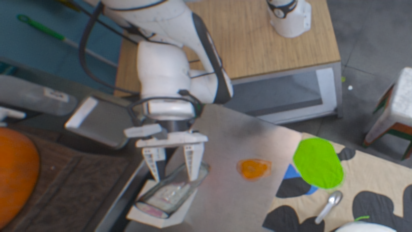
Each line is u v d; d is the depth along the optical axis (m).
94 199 0.529
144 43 0.386
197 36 0.394
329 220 0.607
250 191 0.627
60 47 0.886
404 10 1.847
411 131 0.926
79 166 0.477
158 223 0.529
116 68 1.055
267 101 1.253
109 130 0.608
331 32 0.841
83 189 0.499
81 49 0.345
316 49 0.812
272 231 0.594
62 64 0.908
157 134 0.393
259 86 1.283
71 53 0.922
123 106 0.615
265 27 0.839
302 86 1.293
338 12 1.815
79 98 0.641
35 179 0.424
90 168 0.499
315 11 0.874
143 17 0.324
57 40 0.872
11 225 0.405
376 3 1.862
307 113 1.344
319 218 0.580
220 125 0.690
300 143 0.678
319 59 0.798
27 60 0.816
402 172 0.658
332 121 1.490
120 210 0.571
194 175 0.431
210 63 0.451
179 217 0.581
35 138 0.460
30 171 0.418
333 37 0.833
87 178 0.500
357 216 0.613
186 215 0.600
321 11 0.875
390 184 0.645
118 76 0.748
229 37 0.817
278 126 0.695
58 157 0.449
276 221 0.602
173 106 0.368
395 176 0.654
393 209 0.622
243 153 0.662
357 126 1.484
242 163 0.651
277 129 0.691
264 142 0.676
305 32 0.837
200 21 0.393
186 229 0.589
